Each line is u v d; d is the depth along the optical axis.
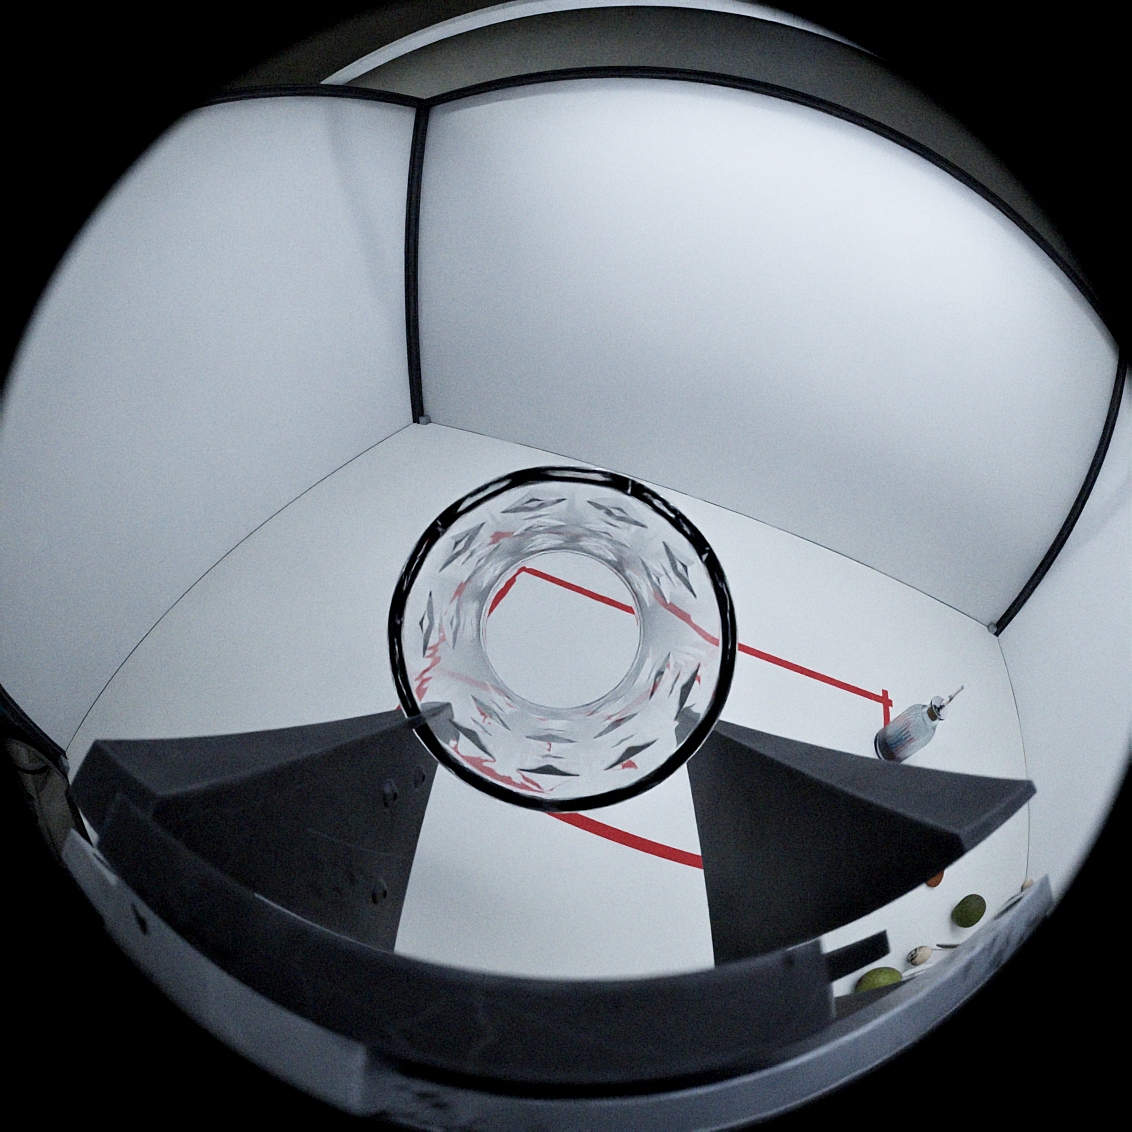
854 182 0.249
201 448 0.385
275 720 0.328
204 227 0.203
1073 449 0.234
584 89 0.281
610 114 0.311
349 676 0.385
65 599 0.191
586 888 0.261
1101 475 0.181
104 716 0.234
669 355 0.560
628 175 0.385
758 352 0.497
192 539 0.414
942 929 0.148
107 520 0.255
